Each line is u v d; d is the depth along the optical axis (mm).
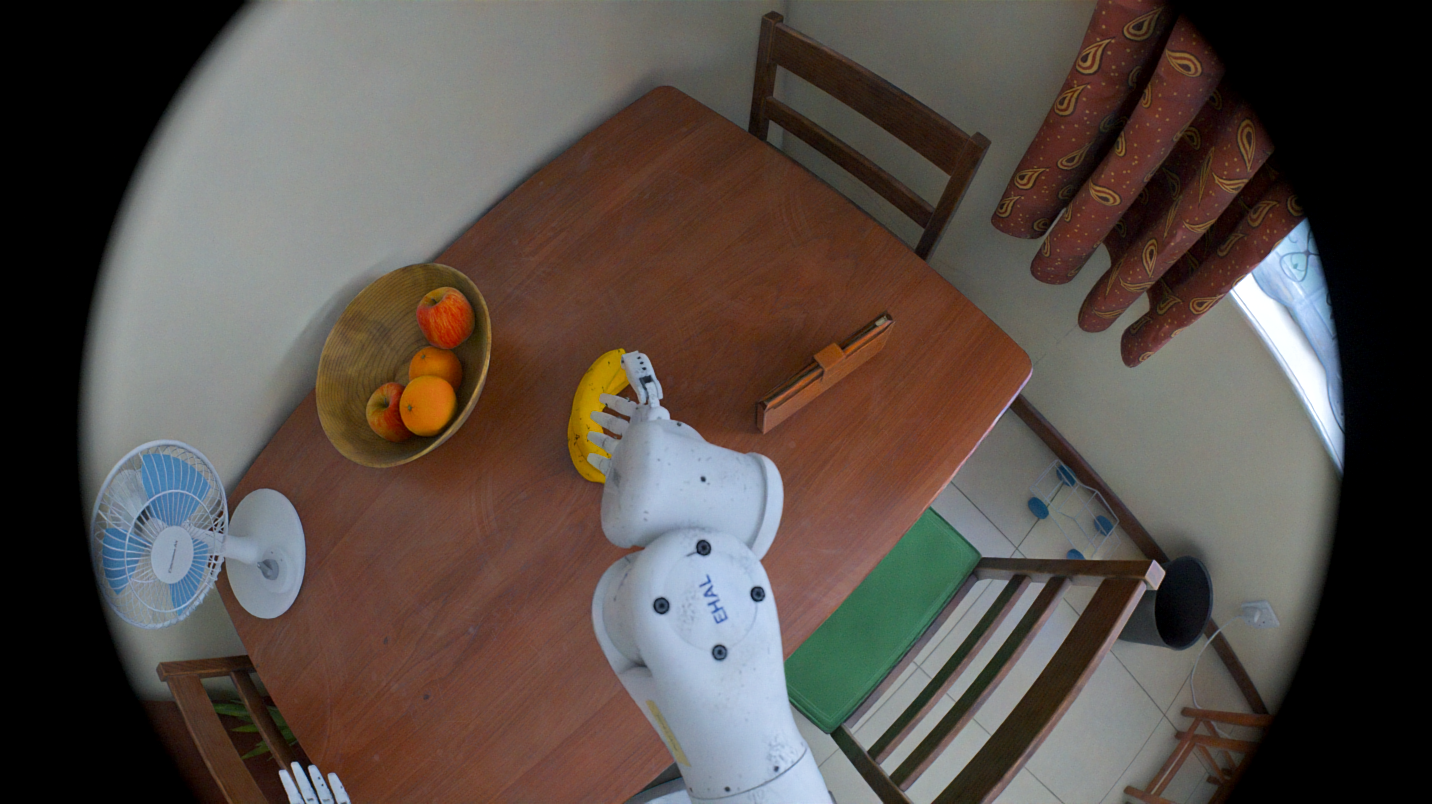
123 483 463
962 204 1107
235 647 1042
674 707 292
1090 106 531
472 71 658
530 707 669
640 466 330
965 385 744
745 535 353
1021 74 732
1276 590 877
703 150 872
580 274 823
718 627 301
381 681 684
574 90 827
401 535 738
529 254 840
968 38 754
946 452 723
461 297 709
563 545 722
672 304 800
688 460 345
